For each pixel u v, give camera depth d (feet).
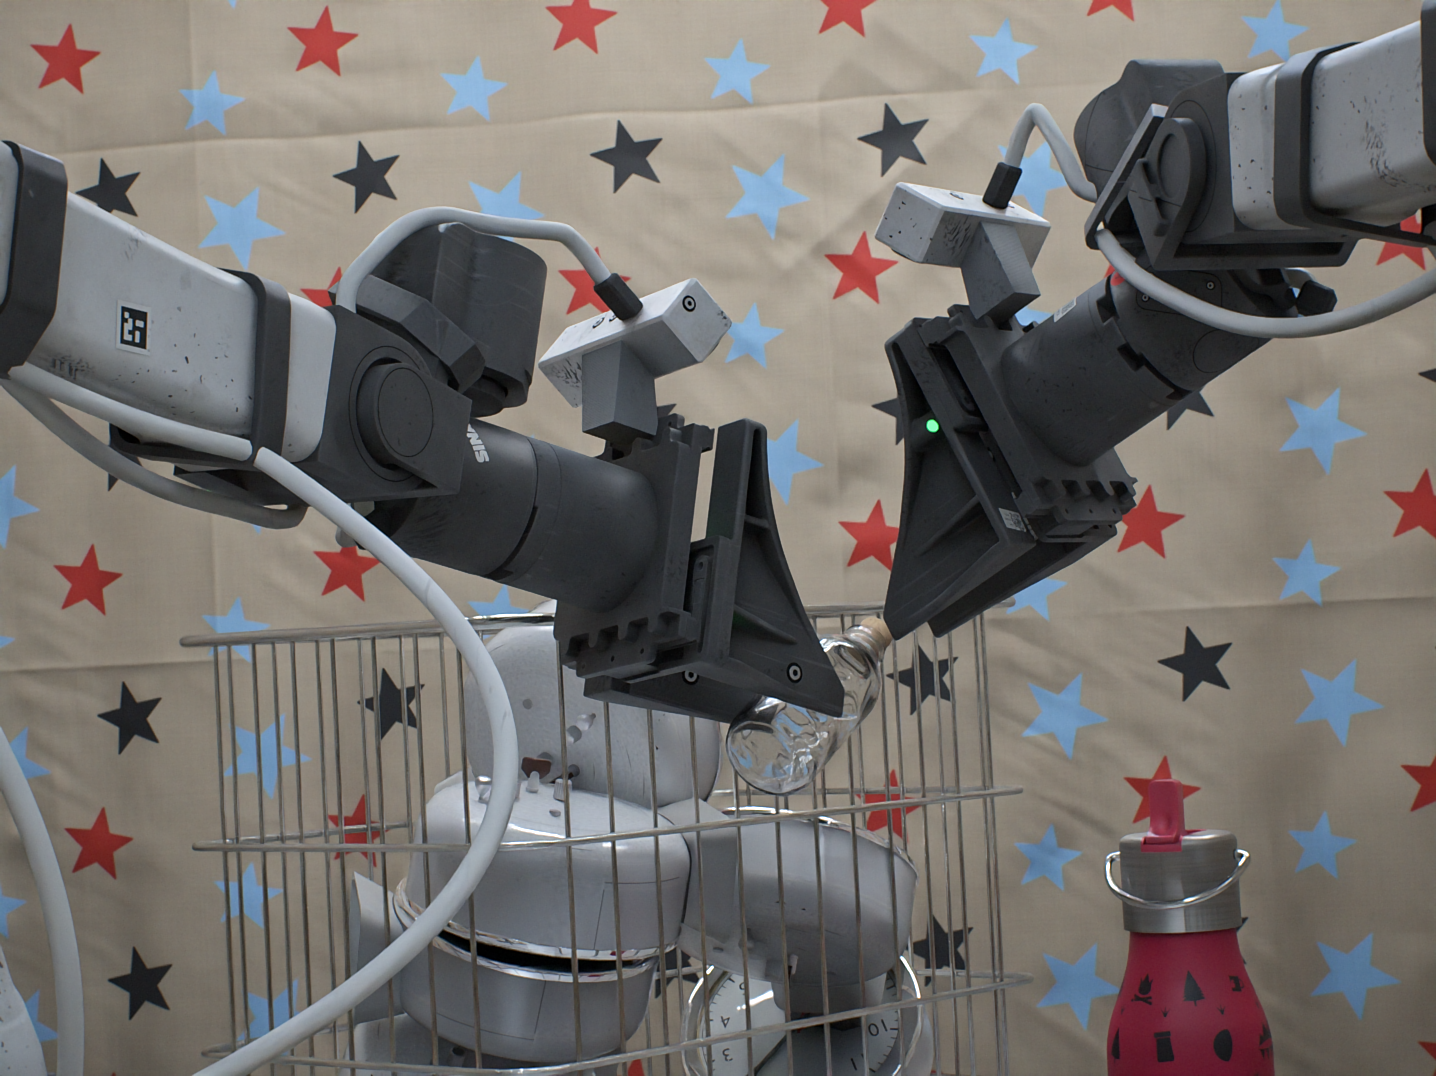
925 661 5.921
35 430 6.118
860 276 5.960
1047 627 5.940
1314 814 5.879
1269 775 5.854
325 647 6.073
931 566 4.227
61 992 2.974
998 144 5.954
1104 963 5.916
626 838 4.347
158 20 6.104
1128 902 4.080
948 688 5.925
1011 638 5.928
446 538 3.895
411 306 3.866
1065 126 5.961
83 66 6.137
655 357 4.099
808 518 5.974
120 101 6.113
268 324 3.534
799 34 6.011
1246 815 5.842
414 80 6.058
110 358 3.371
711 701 4.246
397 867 6.000
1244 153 3.709
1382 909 5.840
